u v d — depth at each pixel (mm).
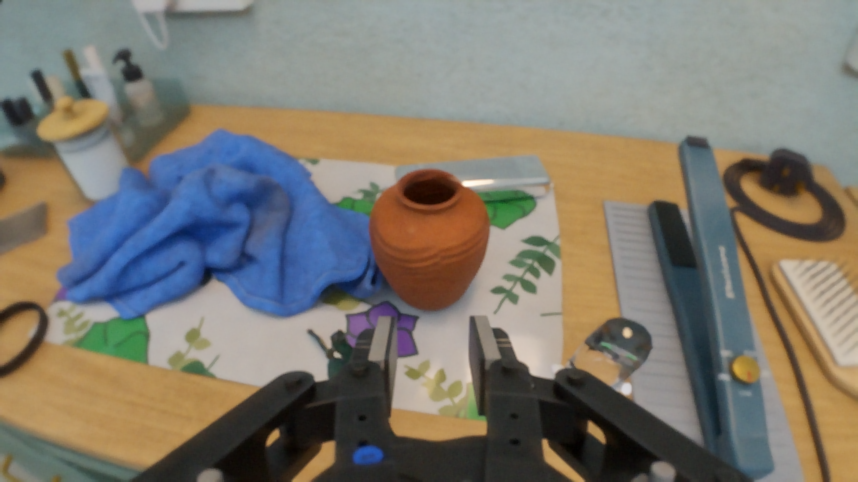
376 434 94
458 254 288
